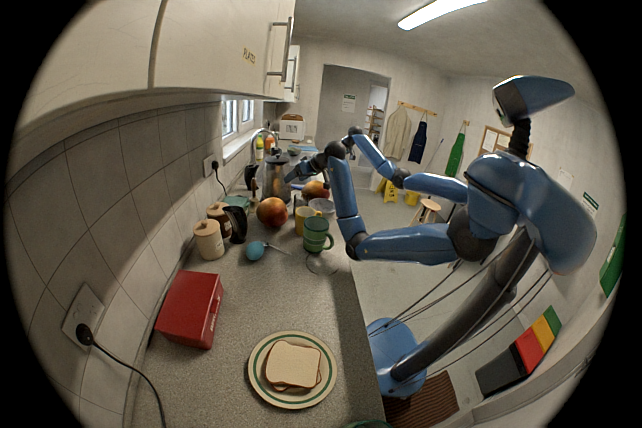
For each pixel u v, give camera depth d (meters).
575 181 0.557
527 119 0.229
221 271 0.576
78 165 0.142
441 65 2.043
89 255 0.179
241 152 1.232
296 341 0.408
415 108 2.756
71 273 0.124
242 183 1.145
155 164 0.392
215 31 0.101
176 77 0.081
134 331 0.269
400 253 0.428
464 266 1.963
